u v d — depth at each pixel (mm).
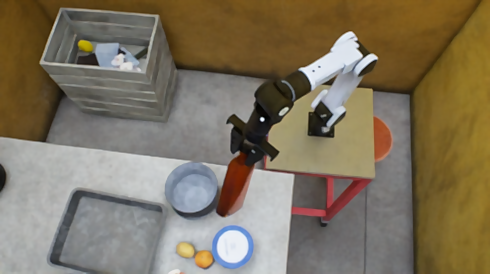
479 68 1536
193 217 1131
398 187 2111
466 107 1612
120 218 1185
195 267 1135
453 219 1606
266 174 1242
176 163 1256
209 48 2161
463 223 1519
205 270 1132
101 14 1903
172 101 2308
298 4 1753
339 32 1892
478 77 1537
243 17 1883
